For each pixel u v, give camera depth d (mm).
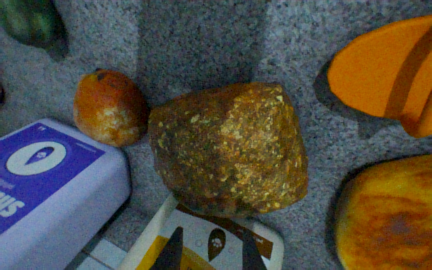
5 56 362
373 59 157
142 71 273
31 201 272
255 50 210
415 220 191
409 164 192
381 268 250
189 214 309
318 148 237
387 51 152
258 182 190
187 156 199
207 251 278
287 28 190
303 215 295
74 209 294
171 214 303
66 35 290
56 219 274
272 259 291
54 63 327
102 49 279
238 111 184
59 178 301
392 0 158
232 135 183
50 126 377
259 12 192
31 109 418
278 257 299
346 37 178
